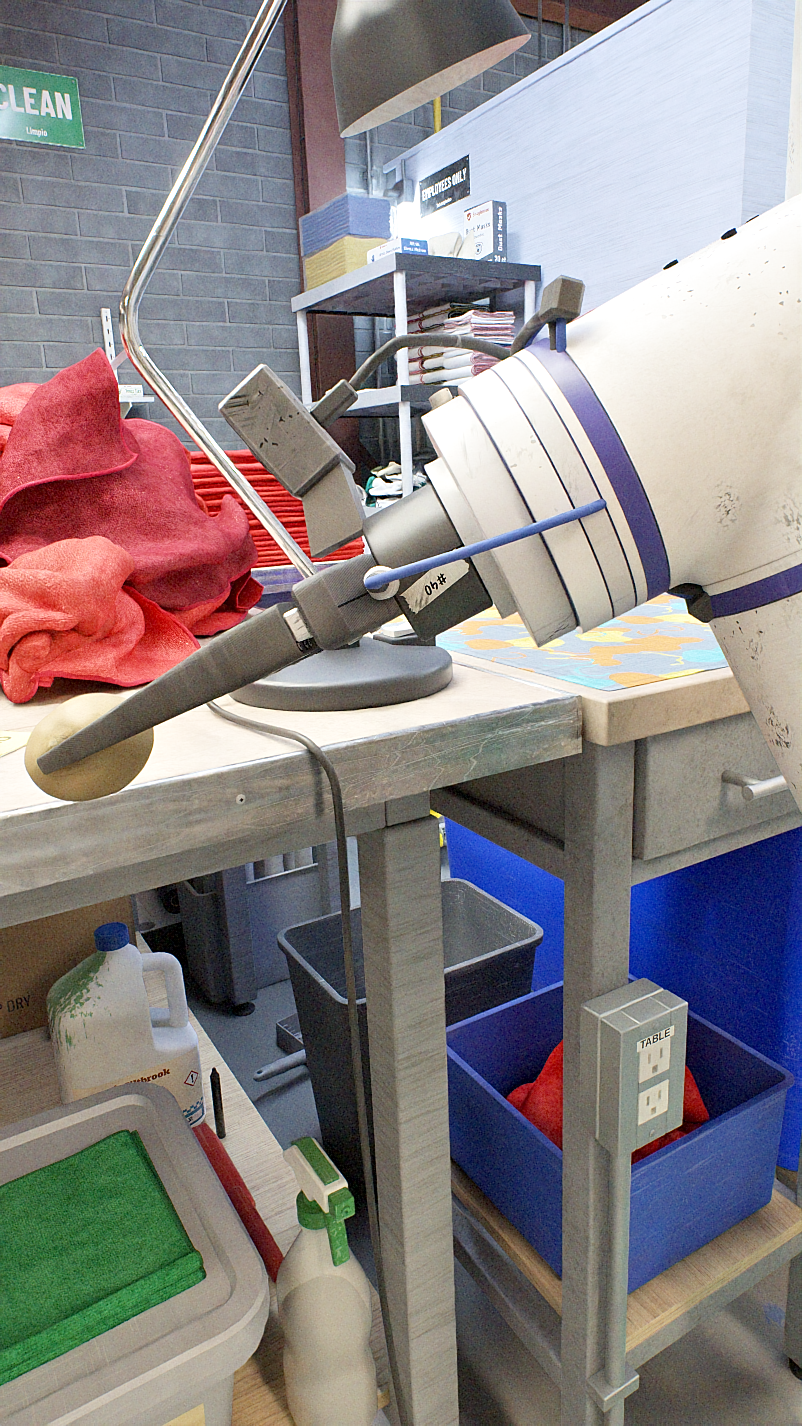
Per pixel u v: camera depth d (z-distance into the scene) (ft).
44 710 2.198
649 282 0.976
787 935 3.636
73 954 4.847
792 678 0.990
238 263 13.164
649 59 9.468
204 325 13.098
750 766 2.483
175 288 12.790
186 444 13.322
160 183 12.414
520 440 0.927
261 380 1.022
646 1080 2.329
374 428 14.808
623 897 2.375
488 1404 3.516
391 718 1.992
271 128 13.023
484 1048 3.744
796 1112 3.845
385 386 14.754
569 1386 2.840
